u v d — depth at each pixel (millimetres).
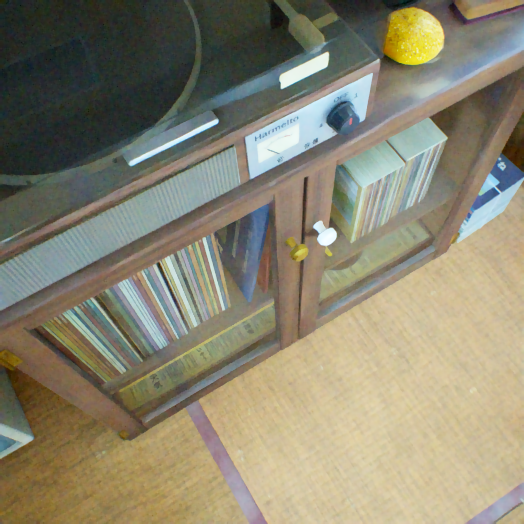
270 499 1141
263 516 1179
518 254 1347
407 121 668
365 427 1193
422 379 1231
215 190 574
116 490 1156
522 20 705
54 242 503
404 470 1156
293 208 730
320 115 570
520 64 754
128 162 461
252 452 1179
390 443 1178
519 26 702
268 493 1145
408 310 1297
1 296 524
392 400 1214
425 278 1328
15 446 1139
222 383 1188
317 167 641
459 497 1133
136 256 590
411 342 1266
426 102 661
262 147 559
